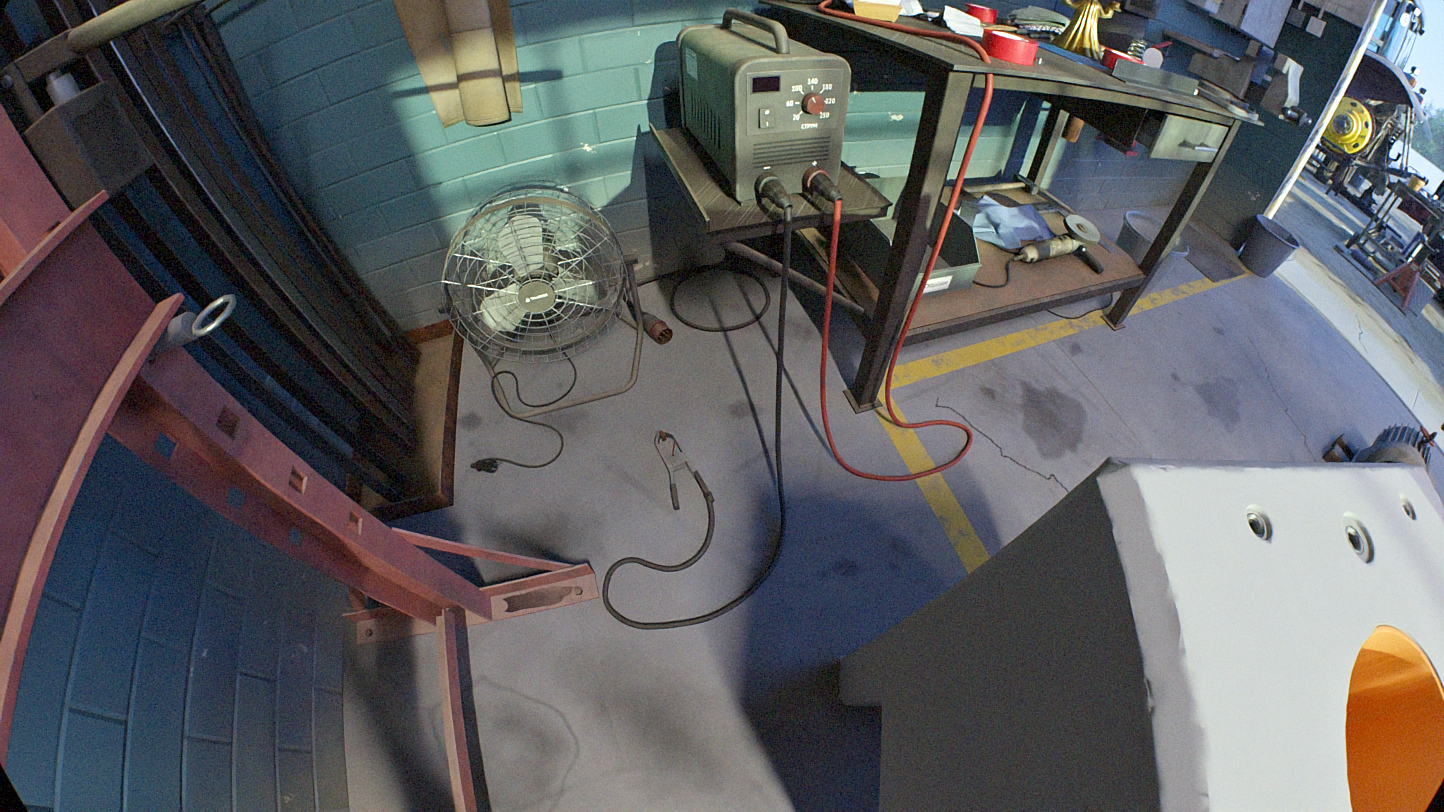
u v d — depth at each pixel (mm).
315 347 814
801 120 694
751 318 1427
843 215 815
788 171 764
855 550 962
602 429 1178
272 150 798
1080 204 1905
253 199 693
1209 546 166
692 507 1039
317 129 842
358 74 797
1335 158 2878
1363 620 117
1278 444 1038
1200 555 164
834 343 1354
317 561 534
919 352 1326
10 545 94
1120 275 1202
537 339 1396
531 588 910
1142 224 1472
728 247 806
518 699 767
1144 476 195
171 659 377
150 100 385
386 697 740
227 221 592
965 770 279
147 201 465
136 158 203
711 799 660
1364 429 1028
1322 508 165
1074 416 1161
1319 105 1105
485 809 624
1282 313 1494
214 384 327
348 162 937
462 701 754
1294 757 92
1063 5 1102
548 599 896
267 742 482
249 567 609
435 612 824
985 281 1158
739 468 1101
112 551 337
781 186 729
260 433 385
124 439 264
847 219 824
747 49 669
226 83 583
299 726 571
